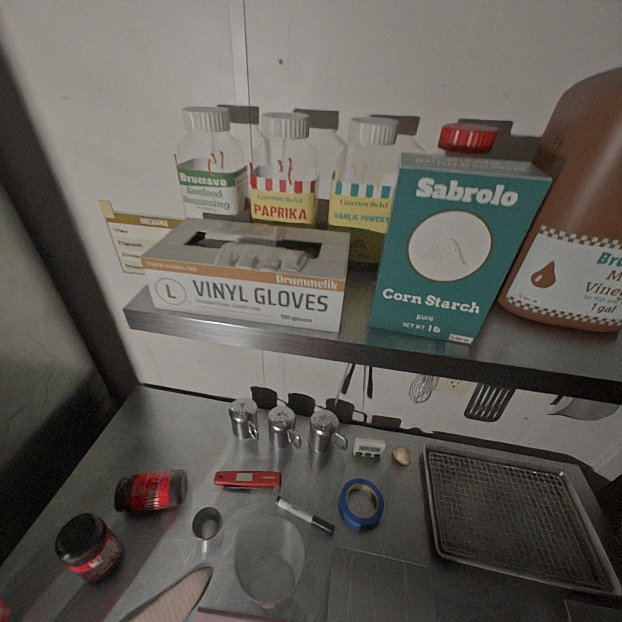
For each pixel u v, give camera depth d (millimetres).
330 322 390
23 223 711
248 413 798
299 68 461
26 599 584
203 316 414
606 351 386
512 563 648
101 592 594
